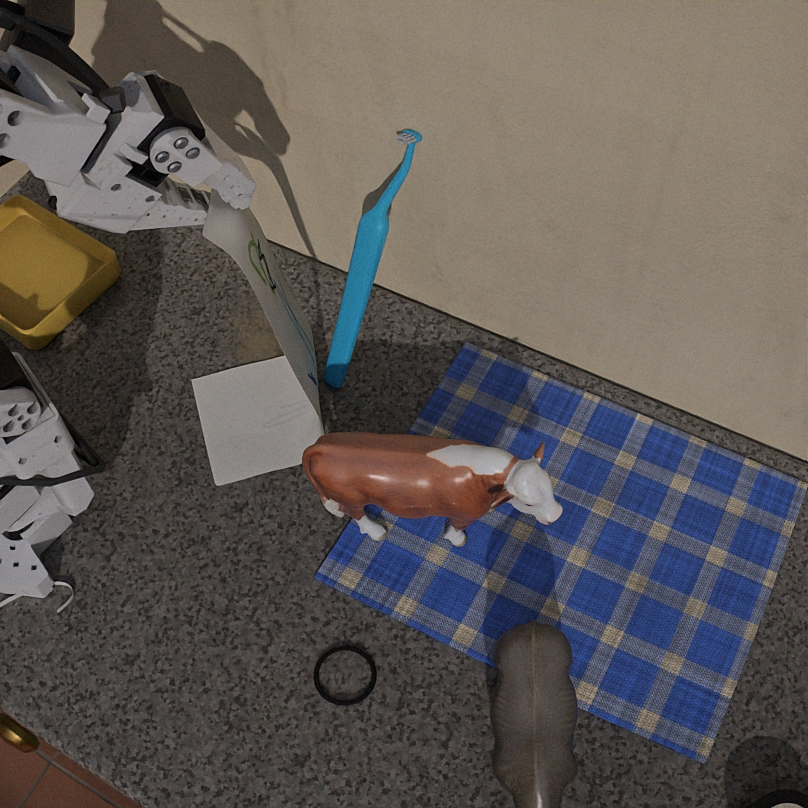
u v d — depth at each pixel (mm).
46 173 370
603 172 496
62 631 507
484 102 502
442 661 499
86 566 531
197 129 416
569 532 542
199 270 668
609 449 576
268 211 667
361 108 550
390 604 517
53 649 500
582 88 464
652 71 437
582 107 473
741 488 557
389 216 607
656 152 470
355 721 479
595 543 538
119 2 585
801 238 461
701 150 455
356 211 620
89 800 1162
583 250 544
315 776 460
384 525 546
